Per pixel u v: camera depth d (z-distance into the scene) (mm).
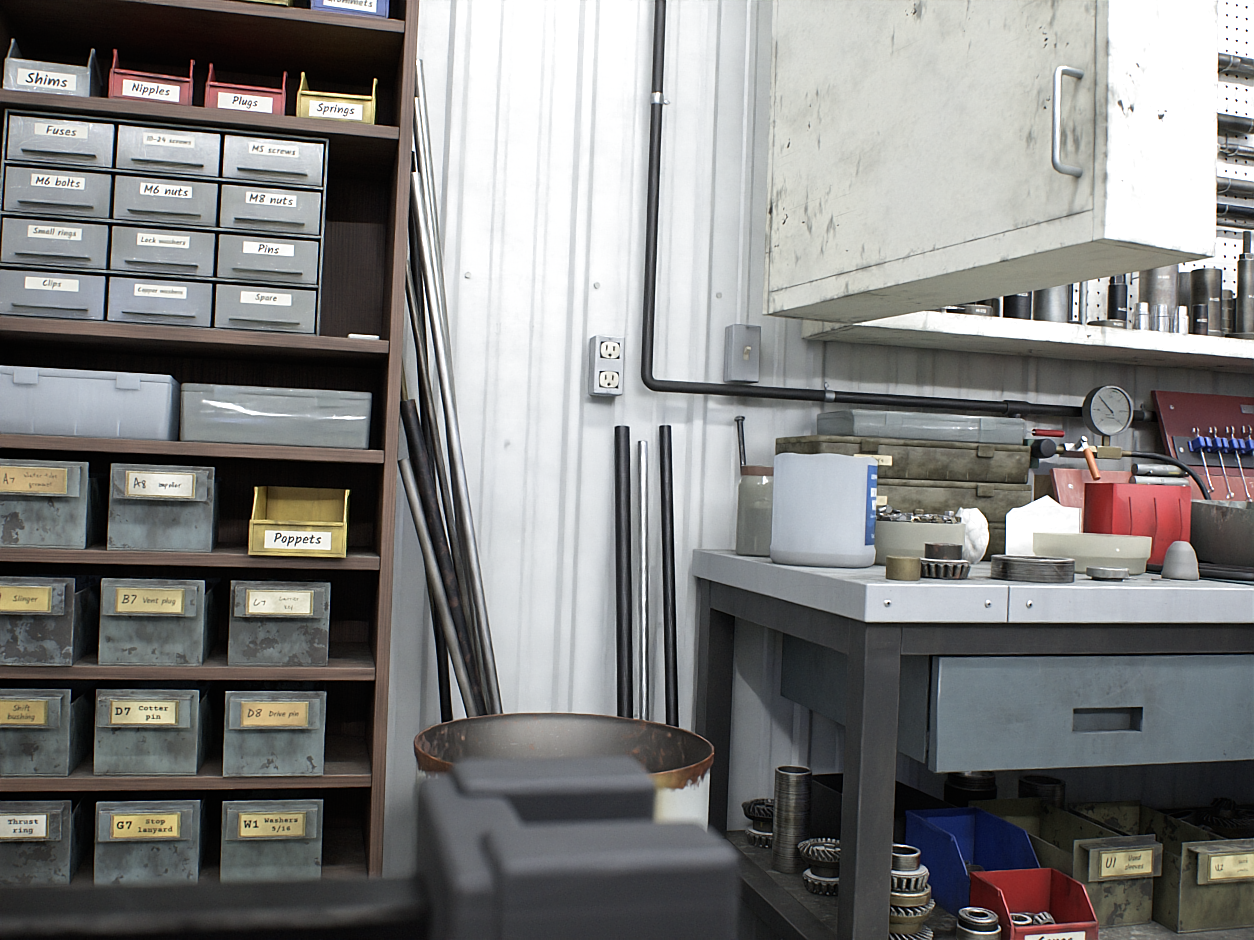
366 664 1751
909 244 1574
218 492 1835
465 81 2061
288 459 1699
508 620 2075
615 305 2129
